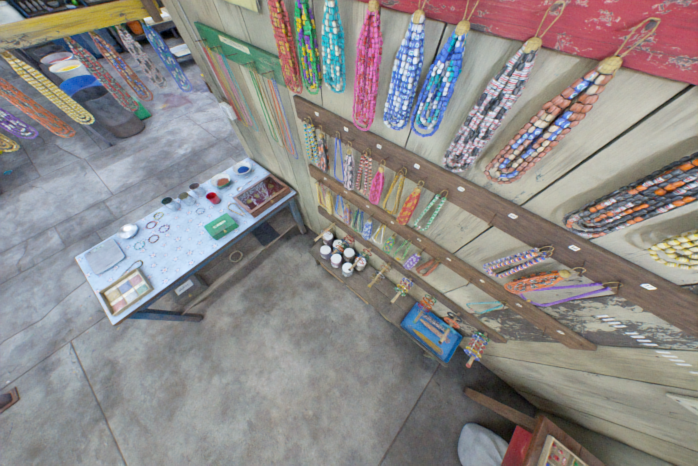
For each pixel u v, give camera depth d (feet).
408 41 1.327
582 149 1.299
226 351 5.723
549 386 3.871
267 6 2.090
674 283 1.468
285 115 3.093
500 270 2.544
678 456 2.798
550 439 3.038
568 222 1.451
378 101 2.017
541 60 1.155
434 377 5.425
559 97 1.064
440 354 4.687
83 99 9.426
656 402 2.380
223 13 2.584
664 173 1.053
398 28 1.491
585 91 1.025
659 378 2.123
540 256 1.882
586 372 2.843
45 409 5.097
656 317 1.719
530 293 2.480
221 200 5.292
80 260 4.463
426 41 1.436
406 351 5.723
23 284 6.662
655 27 0.793
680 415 2.281
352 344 5.808
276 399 5.197
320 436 4.853
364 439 4.827
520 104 1.343
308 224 7.337
